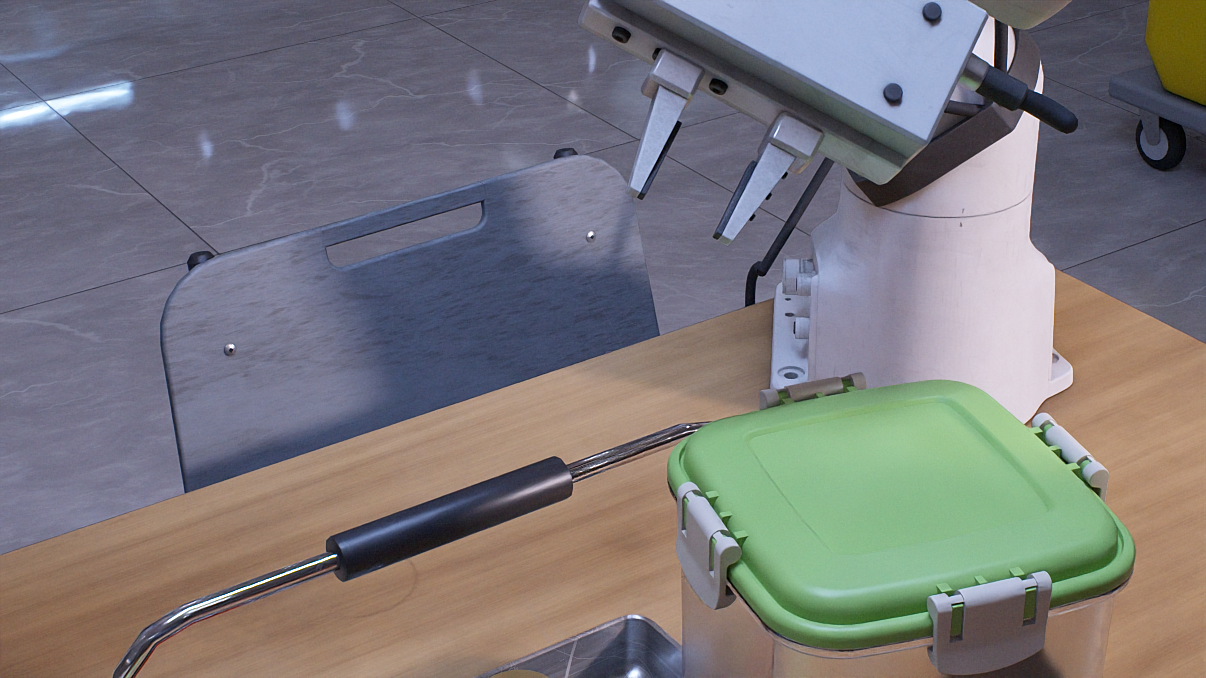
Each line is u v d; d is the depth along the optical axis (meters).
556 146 3.495
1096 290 1.341
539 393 1.229
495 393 1.229
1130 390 1.222
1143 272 3.031
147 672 0.989
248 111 3.660
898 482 0.642
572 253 1.402
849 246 1.159
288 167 3.429
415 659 0.995
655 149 0.642
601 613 1.027
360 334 1.318
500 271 1.371
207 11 4.157
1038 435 0.673
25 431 2.659
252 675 0.986
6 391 2.755
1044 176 3.352
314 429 1.312
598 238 1.412
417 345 1.344
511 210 1.367
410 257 1.329
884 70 0.637
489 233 1.361
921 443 0.663
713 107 3.646
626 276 1.431
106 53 3.942
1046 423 0.677
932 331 1.143
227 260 1.256
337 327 1.308
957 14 0.645
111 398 2.734
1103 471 0.649
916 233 1.120
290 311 1.287
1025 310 1.167
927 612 0.594
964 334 1.145
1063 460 0.670
